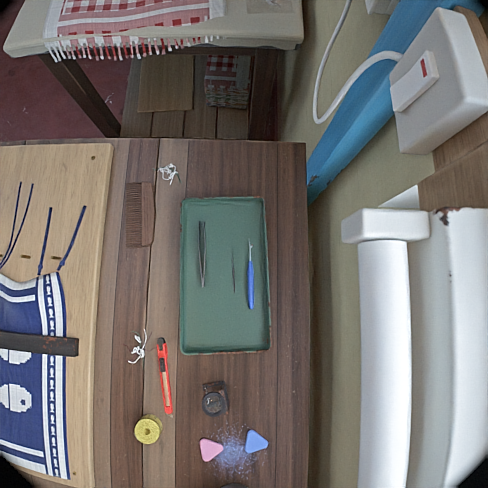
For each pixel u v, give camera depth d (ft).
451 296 0.416
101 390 1.489
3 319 1.467
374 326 0.456
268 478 1.435
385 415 0.421
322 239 1.935
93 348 1.503
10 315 1.454
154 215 1.646
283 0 2.070
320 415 1.818
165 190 1.699
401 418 0.417
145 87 3.937
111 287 1.590
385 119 0.995
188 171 1.724
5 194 1.602
